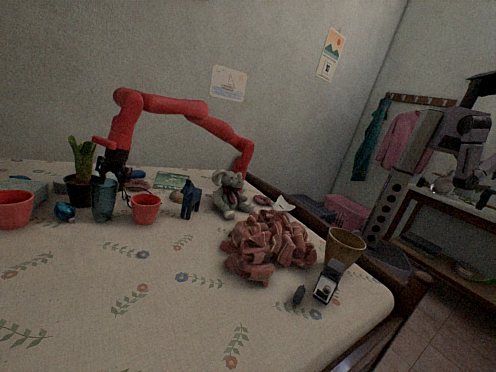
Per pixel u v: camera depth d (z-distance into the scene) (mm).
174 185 1284
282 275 818
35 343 444
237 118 1805
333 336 643
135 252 739
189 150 1690
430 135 1493
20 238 664
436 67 2163
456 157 1683
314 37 1895
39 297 527
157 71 1364
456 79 2045
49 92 1140
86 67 1179
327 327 656
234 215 1079
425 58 2233
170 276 688
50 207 825
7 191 702
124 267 674
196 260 778
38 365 416
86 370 429
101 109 1288
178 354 498
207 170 1715
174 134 1578
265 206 1366
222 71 1581
